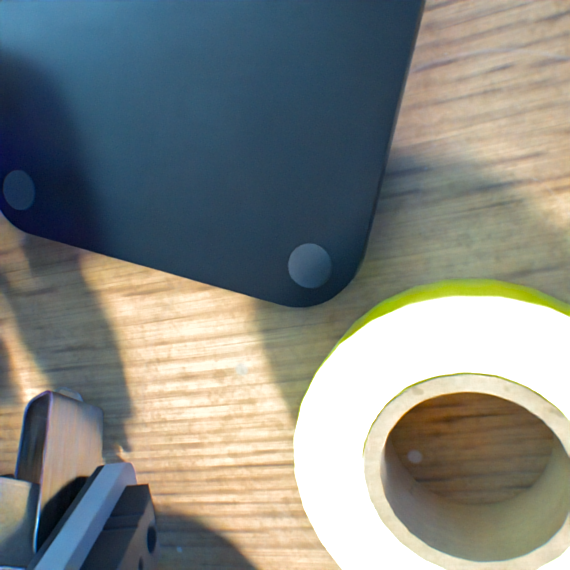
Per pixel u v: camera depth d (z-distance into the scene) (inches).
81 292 5.09
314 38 3.75
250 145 4.02
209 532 5.13
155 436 5.13
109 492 4.14
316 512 3.96
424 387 3.54
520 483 4.16
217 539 5.12
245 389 4.74
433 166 3.94
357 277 4.26
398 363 3.57
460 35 3.74
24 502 4.14
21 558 3.92
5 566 3.80
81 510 3.93
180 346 4.87
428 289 3.82
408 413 4.33
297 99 3.86
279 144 3.96
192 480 5.09
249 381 4.72
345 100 3.76
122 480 4.44
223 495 5.01
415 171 3.99
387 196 4.08
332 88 3.77
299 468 3.93
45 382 5.42
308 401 3.82
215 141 4.10
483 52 3.72
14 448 5.71
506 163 3.79
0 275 5.35
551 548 3.47
